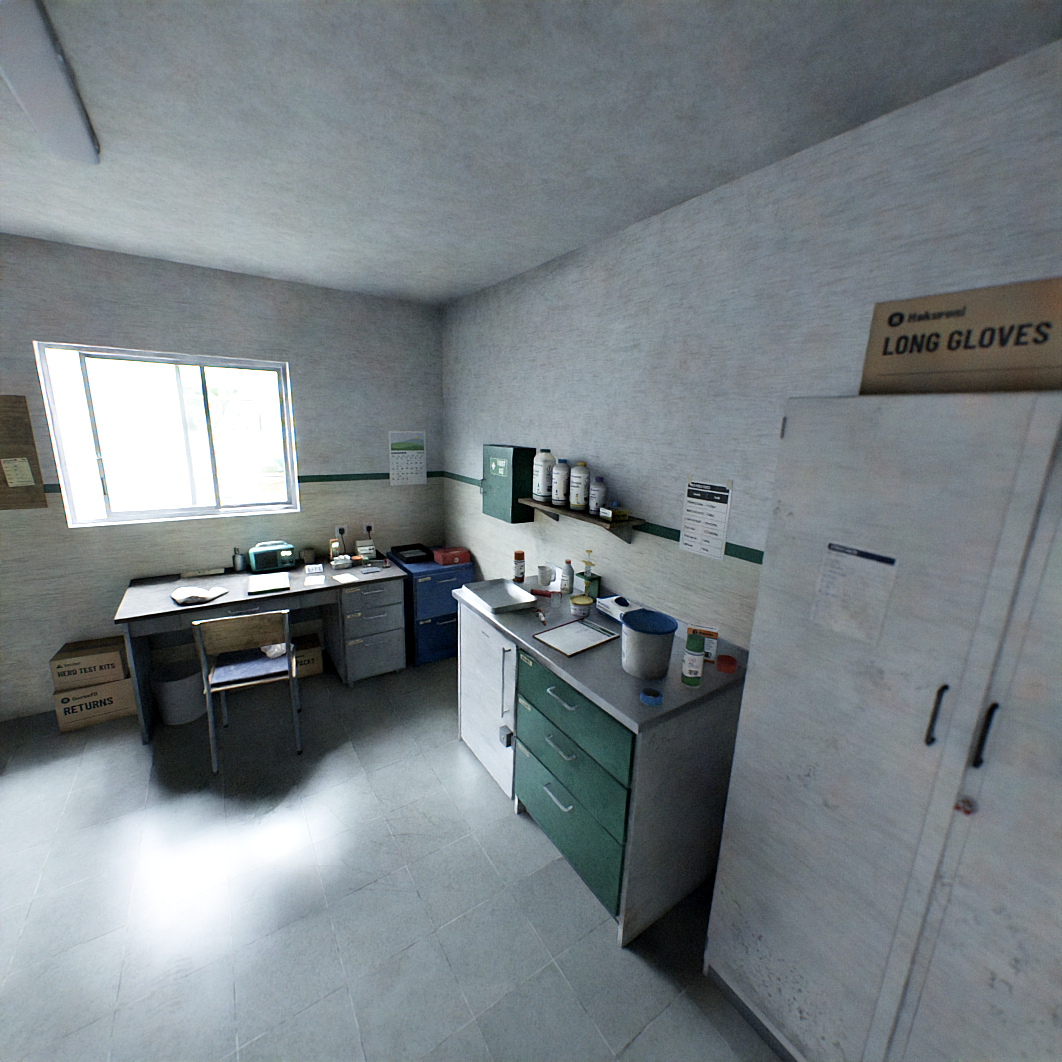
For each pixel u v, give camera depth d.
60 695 2.597
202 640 2.219
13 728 2.663
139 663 2.612
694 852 1.797
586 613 2.173
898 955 1.068
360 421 3.469
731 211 1.649
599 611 2.230
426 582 3.348
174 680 2.870
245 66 1.165
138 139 1.497
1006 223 1.103
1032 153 1.058
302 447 3.291
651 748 1.495
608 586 2.373
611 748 1.549
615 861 1.591
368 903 1.770
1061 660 0.814
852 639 1.085
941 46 1.038
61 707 2.610
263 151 1.542
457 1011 1.456
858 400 1.027
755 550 1.702
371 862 1.933
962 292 0.931
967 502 0.895
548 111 1.298
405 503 3.787
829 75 1.133
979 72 1.109
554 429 2.611
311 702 2.991
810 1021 1.265
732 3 0.949
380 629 3.165
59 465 2.664
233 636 2.279
